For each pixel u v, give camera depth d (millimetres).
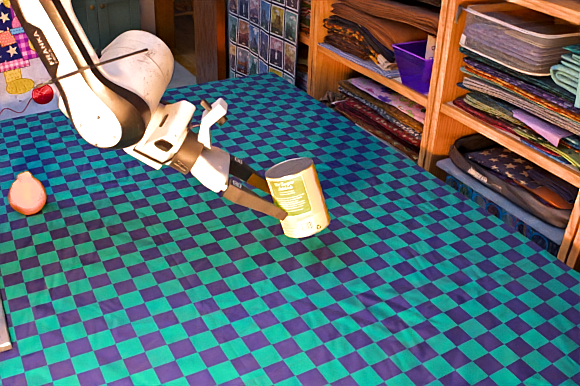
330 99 1801
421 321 849
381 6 1458
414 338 819
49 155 1268
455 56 1291
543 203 1175
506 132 1210
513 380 749
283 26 1845
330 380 750
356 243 1016
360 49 1581
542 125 1112
